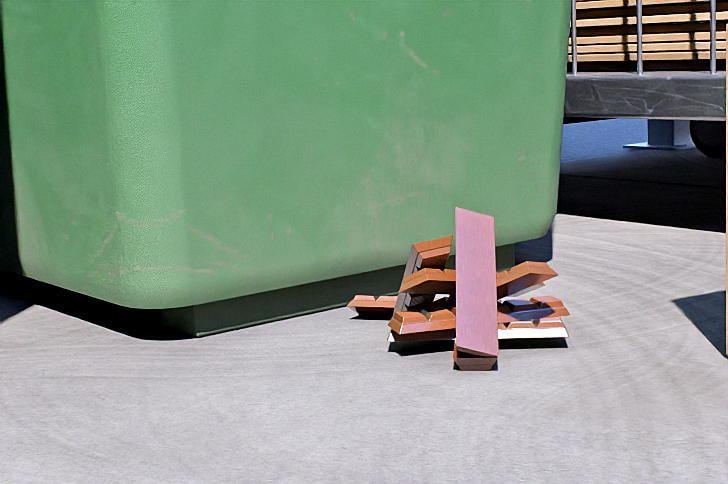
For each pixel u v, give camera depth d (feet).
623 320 2.953
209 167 2.823
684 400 2.301
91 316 3.281
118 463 2.099
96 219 2.909
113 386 2.584
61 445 2.210
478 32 3.275
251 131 2.878
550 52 3.461
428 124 3.221
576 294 3.268
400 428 2.215
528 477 1.941
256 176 2.909
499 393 2.402
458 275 2.642
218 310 2.997
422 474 1.977
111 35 2.699
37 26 2.968
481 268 2.679
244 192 2.896
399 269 3.348
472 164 3.347
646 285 3.340
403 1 3.096
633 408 2.267
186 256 2.830
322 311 3.208
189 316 2.979
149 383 2.594
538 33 3.418
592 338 2.795
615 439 2.101
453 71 3.244
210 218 2.849
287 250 3.005
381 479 1.963
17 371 2.744
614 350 2.682
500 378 2.506
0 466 2.112
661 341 2.739
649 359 2.596
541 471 1.965
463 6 3.225
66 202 3.027
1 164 3.317
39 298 3.558
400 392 2.440
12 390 2.590
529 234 3.563
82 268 3.025
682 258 3.702
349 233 3.118
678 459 1.990
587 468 1.968
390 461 2.045
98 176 2.856
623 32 4.383
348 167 3.079
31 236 3.245
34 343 3.004
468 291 2.620
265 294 3.079
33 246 3.247
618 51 4.385
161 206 2.783
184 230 2.814
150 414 2.373
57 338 3.045
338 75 3.008
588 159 6.651
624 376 2.478
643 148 7.075
